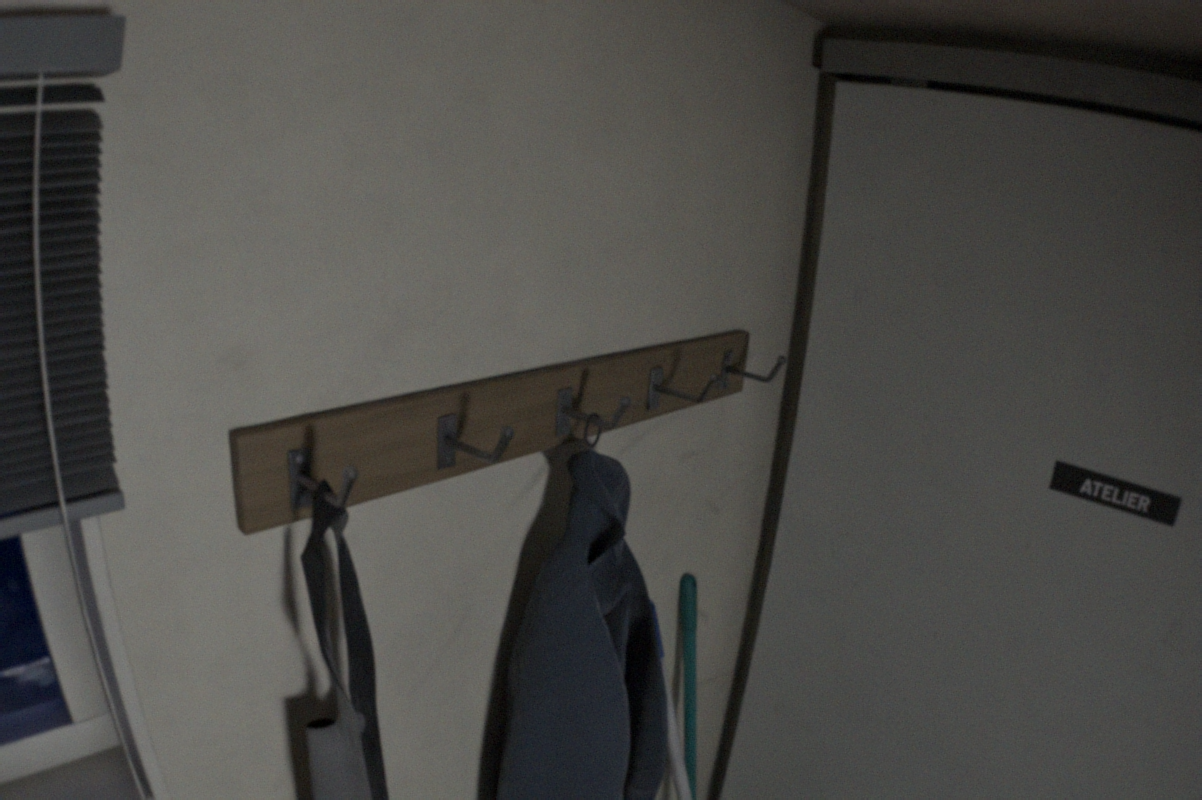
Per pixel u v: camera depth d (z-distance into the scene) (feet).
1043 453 3.508
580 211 2.974
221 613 2.204
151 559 1.988
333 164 2.155
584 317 3.141
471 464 2.791
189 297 1.924
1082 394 3.337
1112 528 3.305
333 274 2.257
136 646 1.987
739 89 3.545
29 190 1.431
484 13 2.391
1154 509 3.149
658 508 3.886
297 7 1.911
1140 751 3.244
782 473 4.781
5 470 1.500
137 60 1.622
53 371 1.560
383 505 2.612
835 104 3.919
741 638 5.061
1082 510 3.403
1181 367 2.986
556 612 2.979
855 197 3.953
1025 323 3.479
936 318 3.782
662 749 3.301
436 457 2.660
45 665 8.149
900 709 4.209
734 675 5.153
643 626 3.305
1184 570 3.063
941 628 3.988
